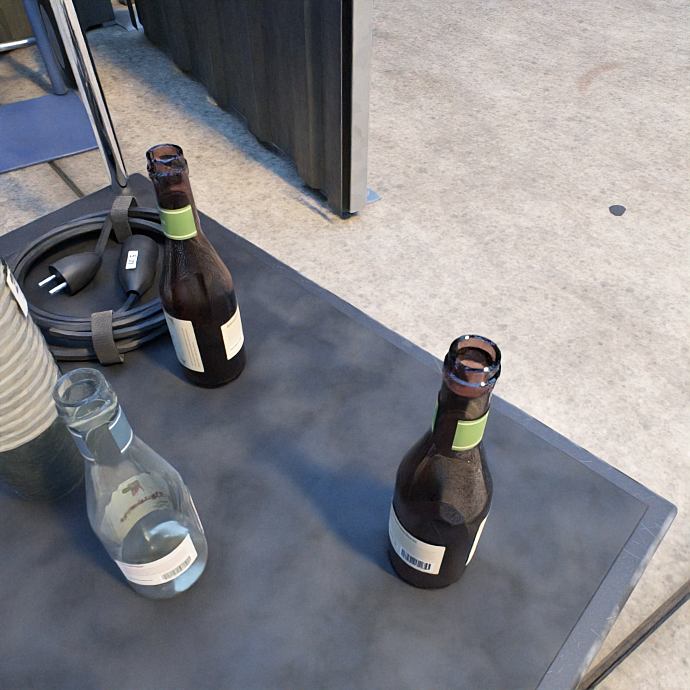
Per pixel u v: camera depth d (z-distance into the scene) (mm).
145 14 1424
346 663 398
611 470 500
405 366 573
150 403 542
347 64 821
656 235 990
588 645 408
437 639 408
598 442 716
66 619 416
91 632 410
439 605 423
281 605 423
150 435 519
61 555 447
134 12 1655
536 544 454
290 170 1121
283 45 951
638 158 1154
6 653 401
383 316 860
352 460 503
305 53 873
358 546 452
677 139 1203
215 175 1109
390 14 1665
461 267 934
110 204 757
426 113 1274
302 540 455
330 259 946
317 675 393
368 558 446
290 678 392
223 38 1137
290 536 457
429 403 543
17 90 1342
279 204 1047
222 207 1040
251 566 442
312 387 555
